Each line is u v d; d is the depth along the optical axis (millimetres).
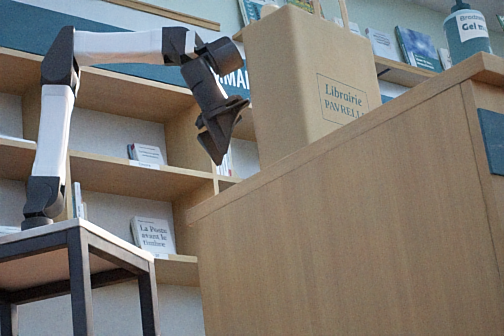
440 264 1548
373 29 5109
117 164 3538
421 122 1615
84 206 3474
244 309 1878
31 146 3336
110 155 3853
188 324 3806
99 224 3716
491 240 1483
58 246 1872
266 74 2032
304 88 1968
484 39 1641
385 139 1669
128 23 4155
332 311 1707
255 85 2044
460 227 1529
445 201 1557
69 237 1860
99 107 3858
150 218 3818
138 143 3956
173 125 4013
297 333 1764
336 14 5008
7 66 3479
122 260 1998
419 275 1576
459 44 1640
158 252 3749
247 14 4527
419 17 5437
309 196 1787
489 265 1479
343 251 1707
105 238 1947
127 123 3956
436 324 1538
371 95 2140
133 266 2042
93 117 3865
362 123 1714
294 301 1780
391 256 1625
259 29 2067
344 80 2081
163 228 3829
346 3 5088
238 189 1938
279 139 1976
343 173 1732
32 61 3468
